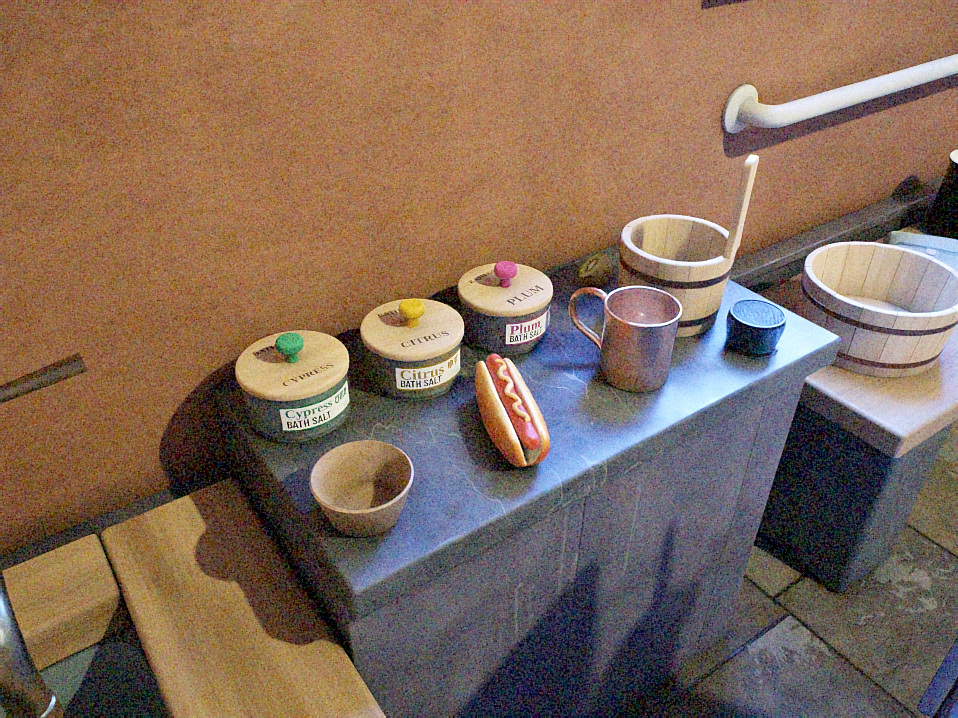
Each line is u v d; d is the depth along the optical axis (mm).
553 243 1103
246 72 744
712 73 1123
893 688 1274
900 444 1080
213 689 695
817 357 961
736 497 1080
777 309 945
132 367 823
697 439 928
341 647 733
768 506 1479
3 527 829
